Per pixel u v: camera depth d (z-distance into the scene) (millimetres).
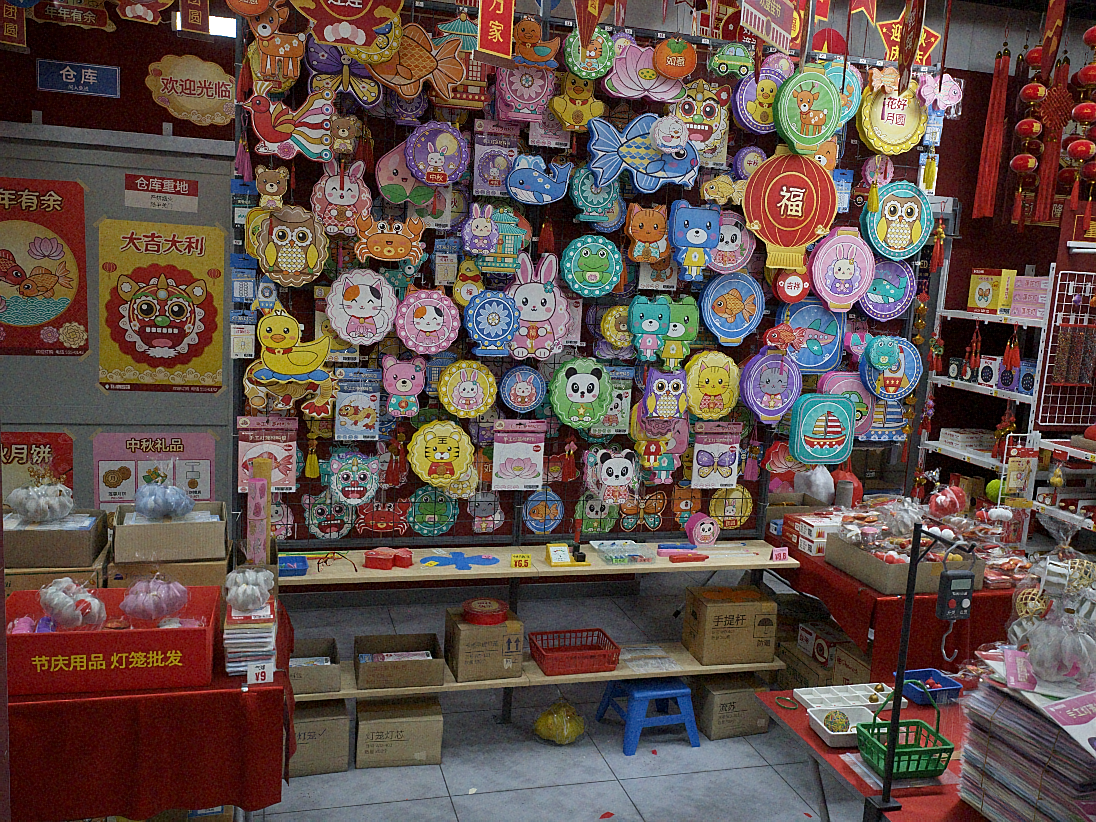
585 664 3752
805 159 3681
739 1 5066
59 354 4417
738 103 3549
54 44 4258
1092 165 4720
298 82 3327
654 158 3498
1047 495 4910
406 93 3229
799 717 2436
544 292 3525
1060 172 5451
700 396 3757
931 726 2433
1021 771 1953
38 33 4236
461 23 3292
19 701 2281
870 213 3828
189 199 4458
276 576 2724
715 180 3525
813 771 2459
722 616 3795
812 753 2290
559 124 3512
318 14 2766
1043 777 1890
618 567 3589
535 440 3685
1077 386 4956
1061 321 4864
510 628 3560
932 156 3819
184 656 2384
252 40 3267
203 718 2385
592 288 3515
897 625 3396
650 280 3704
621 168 3472
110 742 2344
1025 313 5073
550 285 3528
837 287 3845
